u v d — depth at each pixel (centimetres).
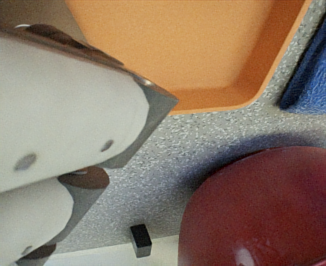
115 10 16.1
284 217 23.0
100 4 15.6
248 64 21.6
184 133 27.6
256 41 20.2
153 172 31.8
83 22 16.2
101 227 40.3
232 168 31.1
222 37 19.6
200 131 28.0
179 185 35.8
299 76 24.3
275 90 25.9
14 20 14.3
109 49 18.1
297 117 30.5
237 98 22.5
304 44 22.2
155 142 27.5
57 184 5.1
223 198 28.1
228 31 19.3
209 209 28.5
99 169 6.5
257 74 21.1
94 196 5.8
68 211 5.2
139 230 42.1
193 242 27.9
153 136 26.7
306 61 23.1
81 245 44.3
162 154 29.4
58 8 14.7
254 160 30.4
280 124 30.7
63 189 5.2
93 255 47.2
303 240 20.9
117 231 43.0
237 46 20.5
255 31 19.7
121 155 5.4
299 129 32.6
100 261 46.6
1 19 14.1
